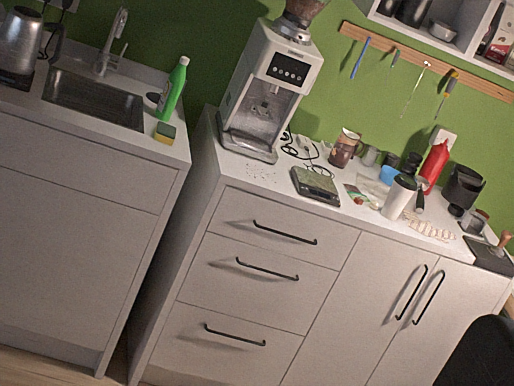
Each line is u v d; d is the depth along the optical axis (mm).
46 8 3018
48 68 2910
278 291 2964
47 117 2572
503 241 3101
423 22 3221
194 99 3251
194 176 3066
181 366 3056
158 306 2991
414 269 2999
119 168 2679
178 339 3001
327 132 3385
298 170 2947
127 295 2892
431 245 2963
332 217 2859
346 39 3221
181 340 3004
